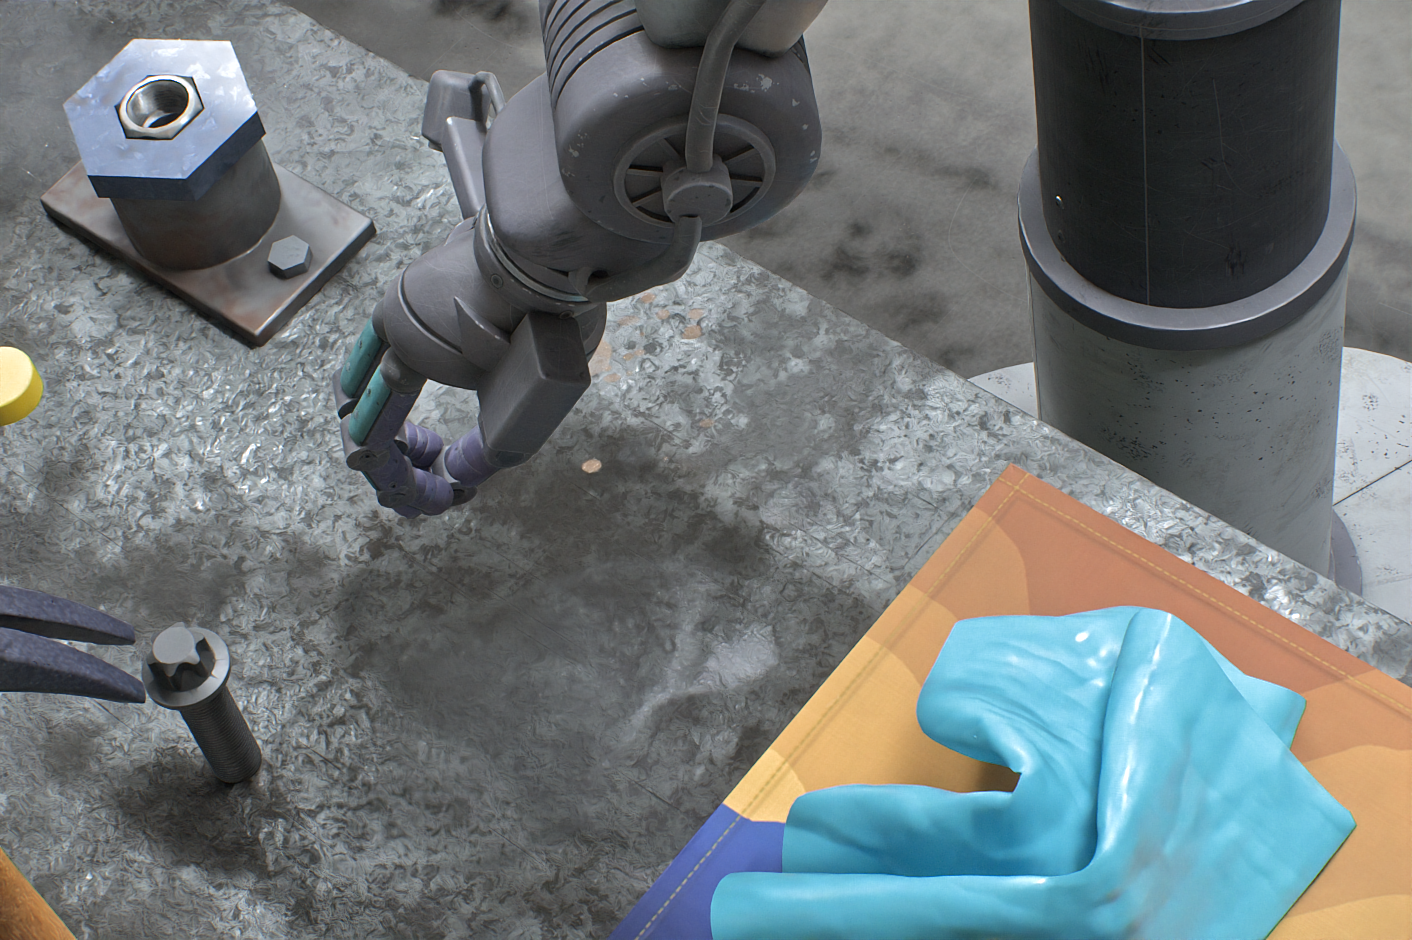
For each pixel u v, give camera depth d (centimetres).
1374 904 83.9
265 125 107.2
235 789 91.6
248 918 89.0
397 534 96.2
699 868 87.5
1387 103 215.4
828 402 96.7
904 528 93.5
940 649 90.6
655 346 99.0
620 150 66.1
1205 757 82.5
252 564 96.3
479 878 88.7
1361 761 86.5
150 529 97.7
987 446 94.9
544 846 89.0
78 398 101.2
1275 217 129.1
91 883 90.4
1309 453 144.7
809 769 88.9
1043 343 141.4
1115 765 79.8
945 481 94.3
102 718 93.8
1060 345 139.1
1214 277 131.2
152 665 86.4
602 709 91.4
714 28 63.6
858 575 92.8
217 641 87.7
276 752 92.1
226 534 97.1
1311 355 137.9
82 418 100.7
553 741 91.0
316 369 100.5
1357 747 86.7
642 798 89.4
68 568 97.3
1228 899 82.6
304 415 99.4
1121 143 124.9
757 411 96.9
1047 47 124.3
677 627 92.7
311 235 102.8
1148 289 132.4
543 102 71.1
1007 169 217.0
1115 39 119.7
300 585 95.6
